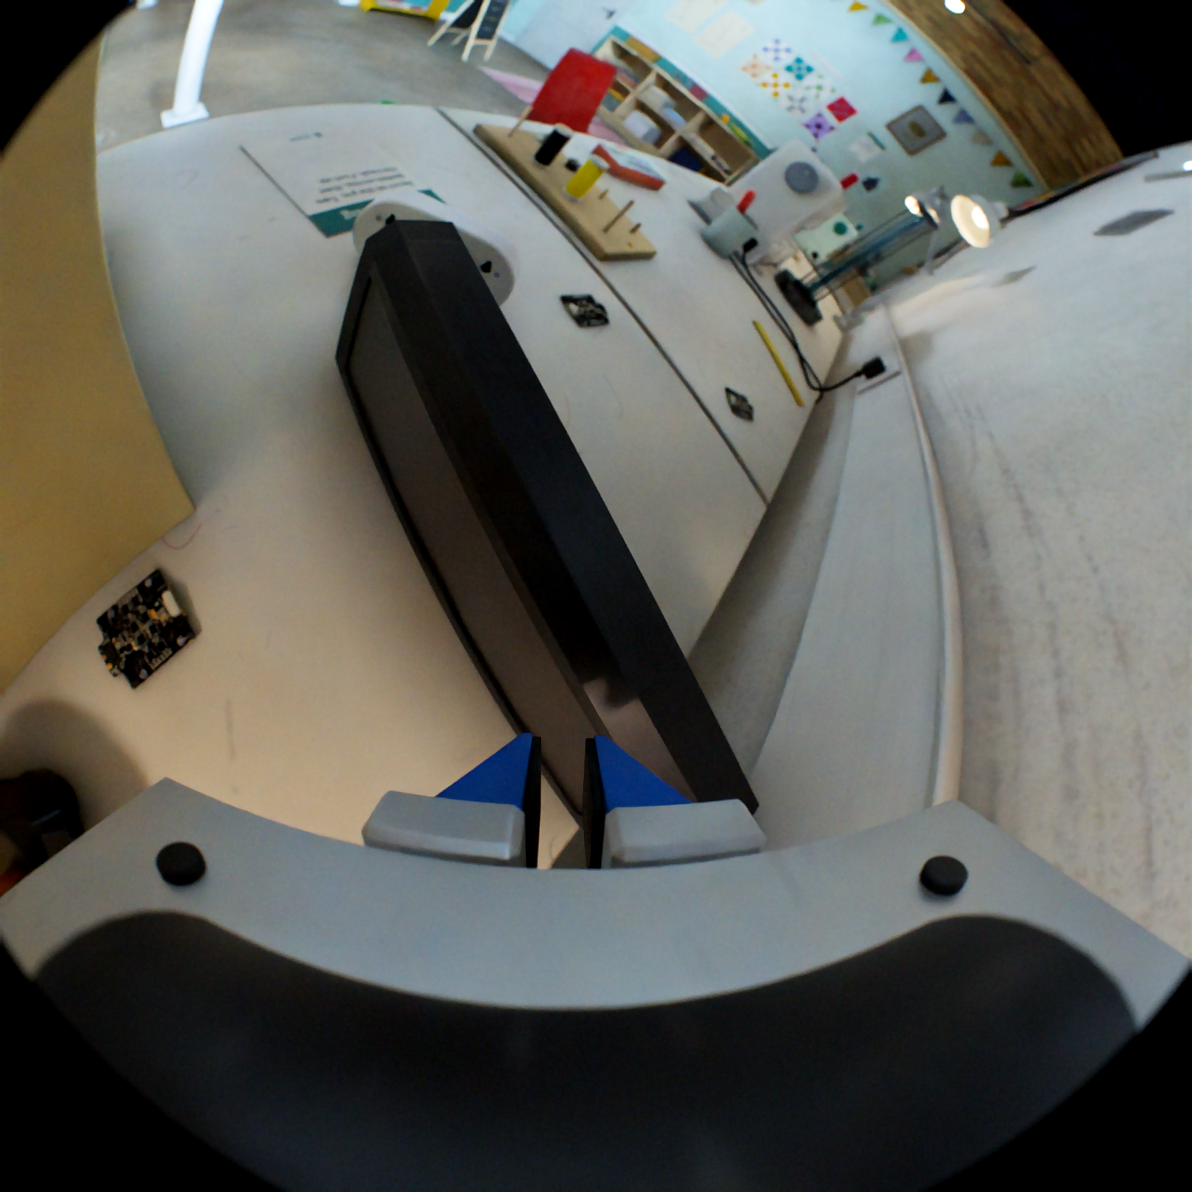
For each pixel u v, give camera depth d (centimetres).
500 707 19.2
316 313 19.2
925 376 56.4
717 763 14.6
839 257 213.4
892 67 152.0
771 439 49.4
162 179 11.6
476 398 12.9
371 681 16.9
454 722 18.7
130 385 6.1
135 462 8.1
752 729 26.7
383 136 25.6
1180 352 11.4
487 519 13.3
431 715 18.1
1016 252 77.8
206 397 14.5
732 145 281.0
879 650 19.5
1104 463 16.8
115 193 8.9
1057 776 9.5
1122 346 19.6
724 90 244.8
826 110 215.8
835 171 252.8
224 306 15.5
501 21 172.2
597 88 81.4
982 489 27.4
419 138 28.5
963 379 45.0
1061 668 12.7
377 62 128.5
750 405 47.3
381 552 18.9
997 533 22.8
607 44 229.1
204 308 14.6
